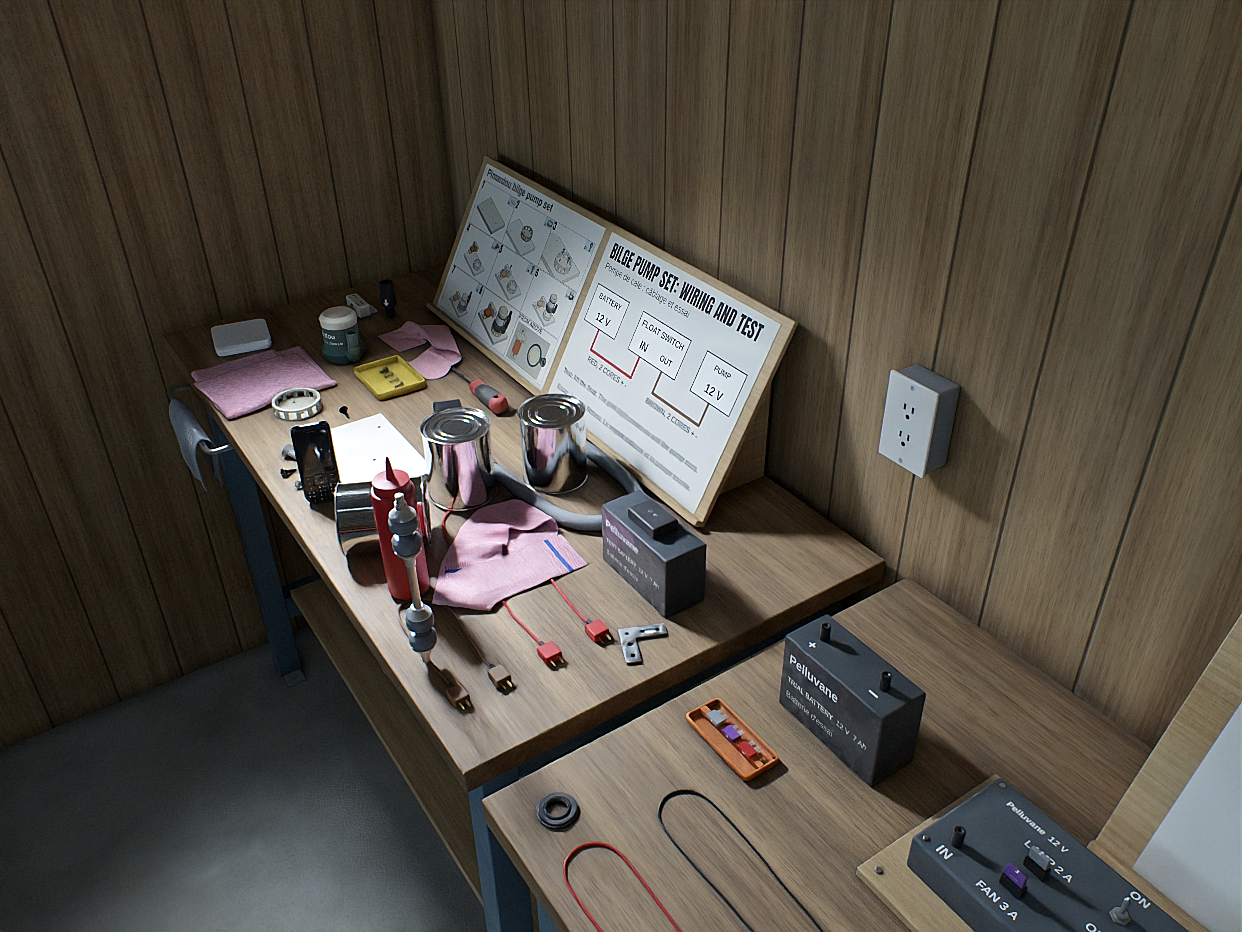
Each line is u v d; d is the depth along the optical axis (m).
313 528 1.517
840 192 1.311
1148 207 0.984
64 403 2.053
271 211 2.106
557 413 1.557
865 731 1.094
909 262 1.252
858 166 1.271
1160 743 1.017
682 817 1.093
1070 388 1.119
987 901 0.947
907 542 1.415
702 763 1.151
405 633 1.326
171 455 2.225
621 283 1.686
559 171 1.882
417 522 1.163
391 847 2.093
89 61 1.815
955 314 1.218
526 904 1.402
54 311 1.966
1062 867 0.976
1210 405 0.996
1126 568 1.134
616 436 1.654
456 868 2.051
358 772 2.250
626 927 0.991
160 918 1.975
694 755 1.160
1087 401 1.107
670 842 1.068
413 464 1.632
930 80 1.144
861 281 1.329
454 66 2.099
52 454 2.085
